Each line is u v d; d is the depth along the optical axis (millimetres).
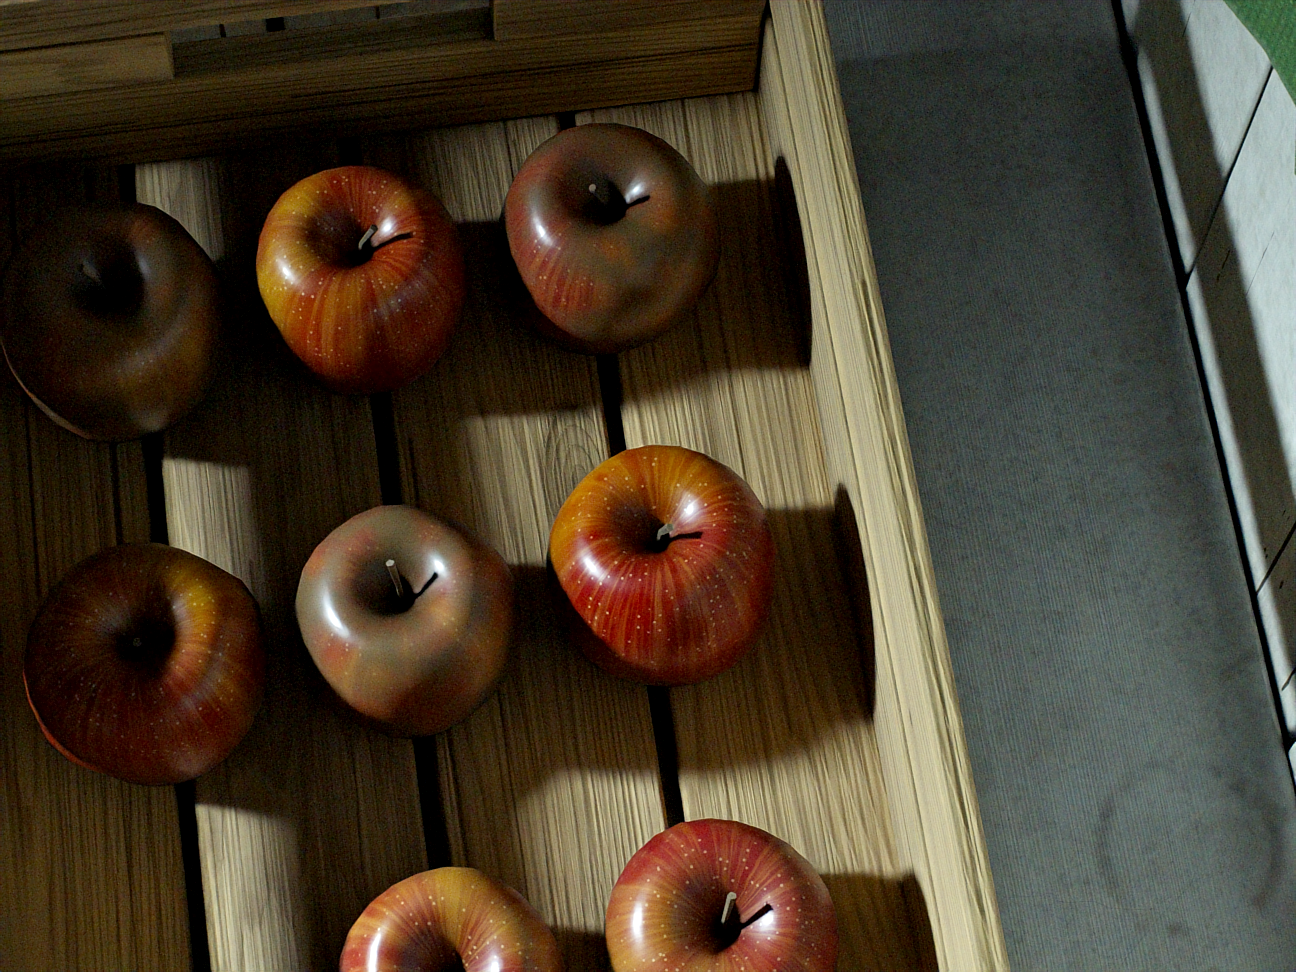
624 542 1009
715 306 1111
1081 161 1151
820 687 1059
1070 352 1122
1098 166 1150
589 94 1128
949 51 1167
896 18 1172
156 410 1048
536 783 1043
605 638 1012
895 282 1130
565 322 1062
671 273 1051
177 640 990
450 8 1299
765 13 1099
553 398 1096
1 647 1056
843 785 1046
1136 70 1172
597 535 1006
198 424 1089
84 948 1018
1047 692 1073
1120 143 1154
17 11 1020
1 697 1049
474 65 1097
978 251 1136
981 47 1168
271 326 1059
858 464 1011
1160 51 1133
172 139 1113
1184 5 1091
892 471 961
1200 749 1067
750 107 1142
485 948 956
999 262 1134
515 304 1079
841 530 1072
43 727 1005
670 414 1095
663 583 996
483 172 1129
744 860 965
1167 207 1152
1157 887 1048
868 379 974
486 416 1093
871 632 1031
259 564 1070
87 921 1021
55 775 1040
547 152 1057
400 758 1045
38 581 1065
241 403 1092
